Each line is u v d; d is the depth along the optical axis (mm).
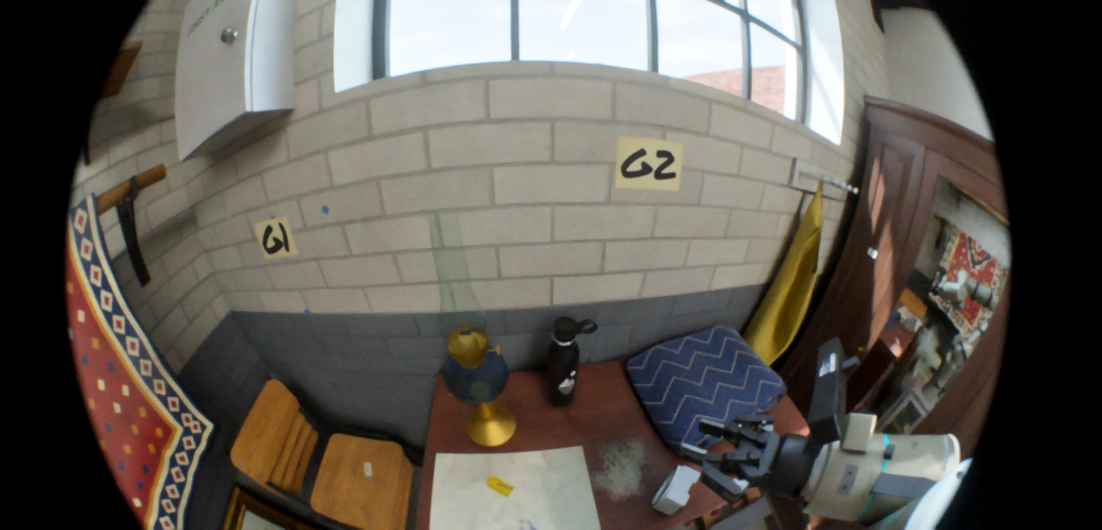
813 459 123
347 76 391
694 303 724
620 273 641
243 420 505
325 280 570
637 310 708
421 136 446
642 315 720
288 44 262
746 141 490
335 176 453
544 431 564
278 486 409
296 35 268
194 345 364
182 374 278
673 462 459
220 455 317
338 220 501
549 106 444
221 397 432
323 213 487
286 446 537
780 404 515
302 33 271
